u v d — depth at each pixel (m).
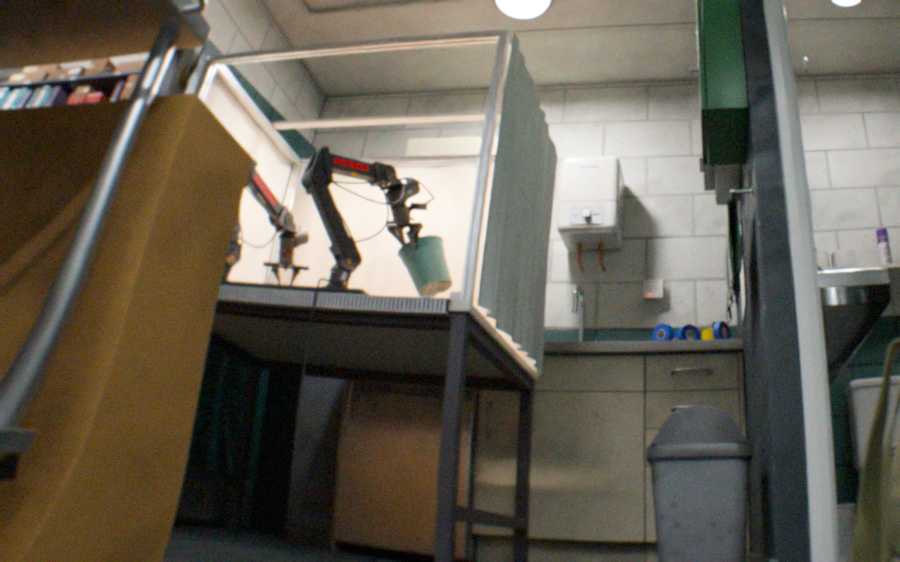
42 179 0.903
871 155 3.593
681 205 3.495
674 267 3.316
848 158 3.590
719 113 1.993
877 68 3.827
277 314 1.786
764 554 1.625
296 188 2.959
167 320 0.861
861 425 2.686
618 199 3.271
